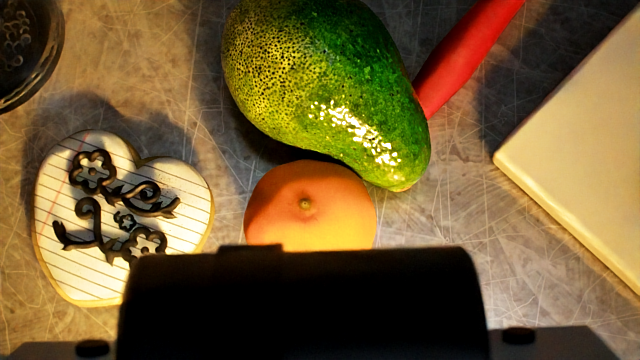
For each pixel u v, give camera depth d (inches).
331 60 16.35
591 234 17.70
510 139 18.28
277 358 5.36
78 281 18.13
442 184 18.74
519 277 18.16
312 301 5.70
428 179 18.78
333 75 16.37
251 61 16.61
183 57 19.78
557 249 18.27
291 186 16.90
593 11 19.59
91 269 18.17
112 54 19.89
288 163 17.43
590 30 19.47
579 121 18.29
